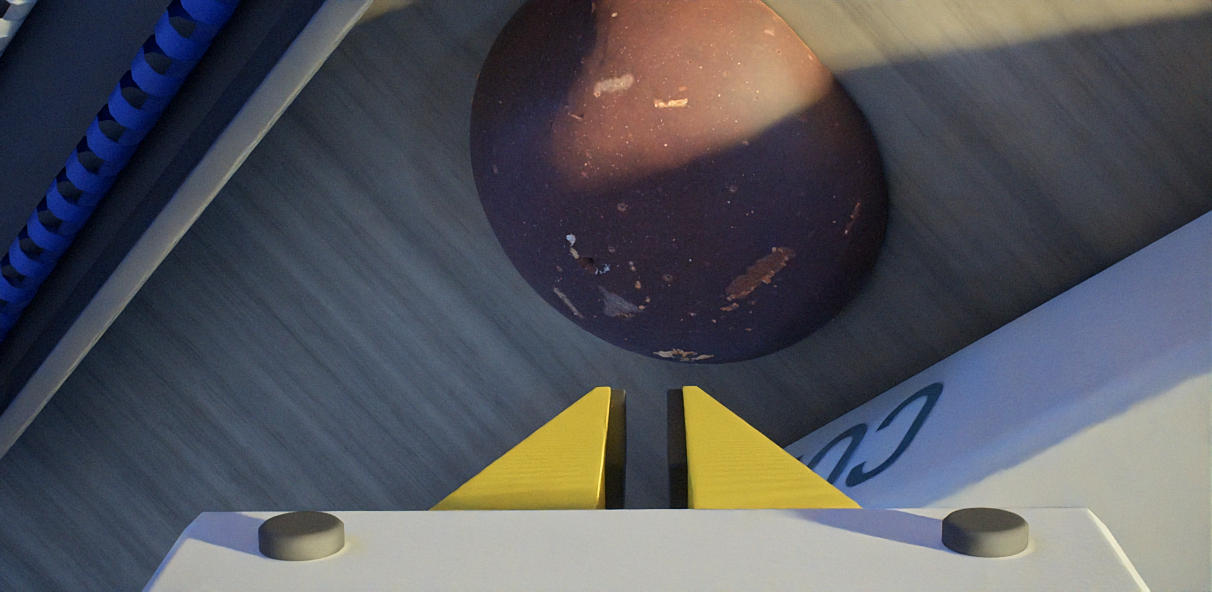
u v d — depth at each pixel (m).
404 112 0.415
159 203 0.464
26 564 0.602
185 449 0.526
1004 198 0.355
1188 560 0.300
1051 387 0.310
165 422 0.523
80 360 0.475
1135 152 0.337
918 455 0.331
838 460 0.364
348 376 0.475
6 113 0.475
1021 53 0.337
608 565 0.136
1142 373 0.288
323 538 0.138
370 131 0.423
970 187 0.357
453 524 0.145
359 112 0.421
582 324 0.387
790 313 0.368
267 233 0.458
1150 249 0.329
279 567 0.136
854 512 0.146
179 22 0.428
